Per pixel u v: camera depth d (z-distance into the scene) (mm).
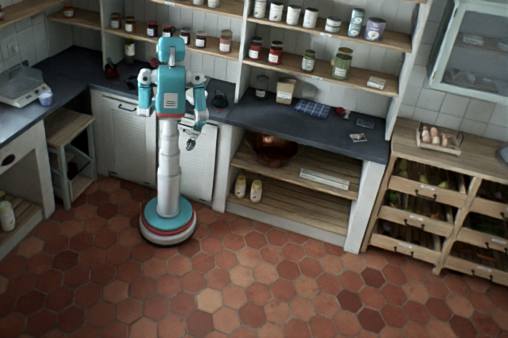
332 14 2837
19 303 2485
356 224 2914
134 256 2841
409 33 2749
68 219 3061
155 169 3256
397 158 3033
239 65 2893
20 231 2838
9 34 2958
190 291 2655
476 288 2873
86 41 3555
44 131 2796
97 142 3343
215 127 2910
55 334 2351
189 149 2857
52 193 3033
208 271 2795
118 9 3235
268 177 3467
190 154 3094
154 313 2509
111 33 3217
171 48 2467
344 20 2830
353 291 2766
